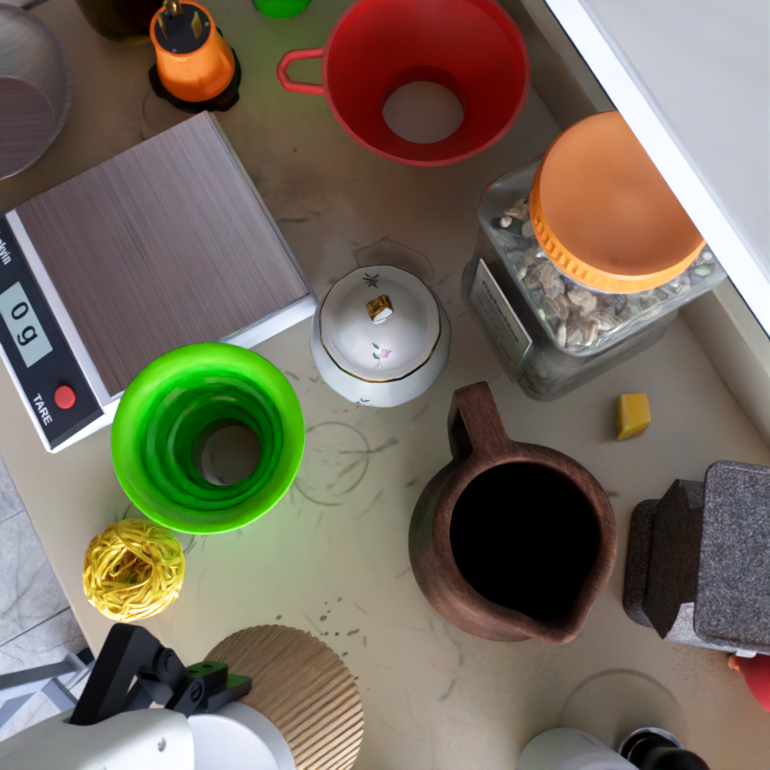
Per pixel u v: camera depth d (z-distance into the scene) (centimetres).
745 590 54.5
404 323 66.0
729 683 70.5
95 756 35.1
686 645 71.1
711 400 75.0
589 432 74.6
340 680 53.0
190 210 74.0
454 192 78.9
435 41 77.4
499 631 59.1
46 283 73.6
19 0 87.4
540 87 79.3
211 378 66.5
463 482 56.5
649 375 75.5
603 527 55.5
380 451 74.3
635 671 70.7
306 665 51.6
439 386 75.4
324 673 52.0
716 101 26.0
